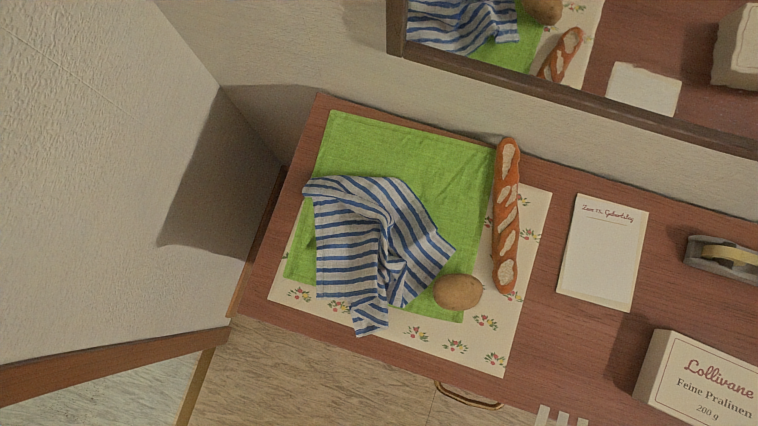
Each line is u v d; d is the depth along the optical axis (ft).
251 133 4.025
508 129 2.437
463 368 2.340
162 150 2.796
